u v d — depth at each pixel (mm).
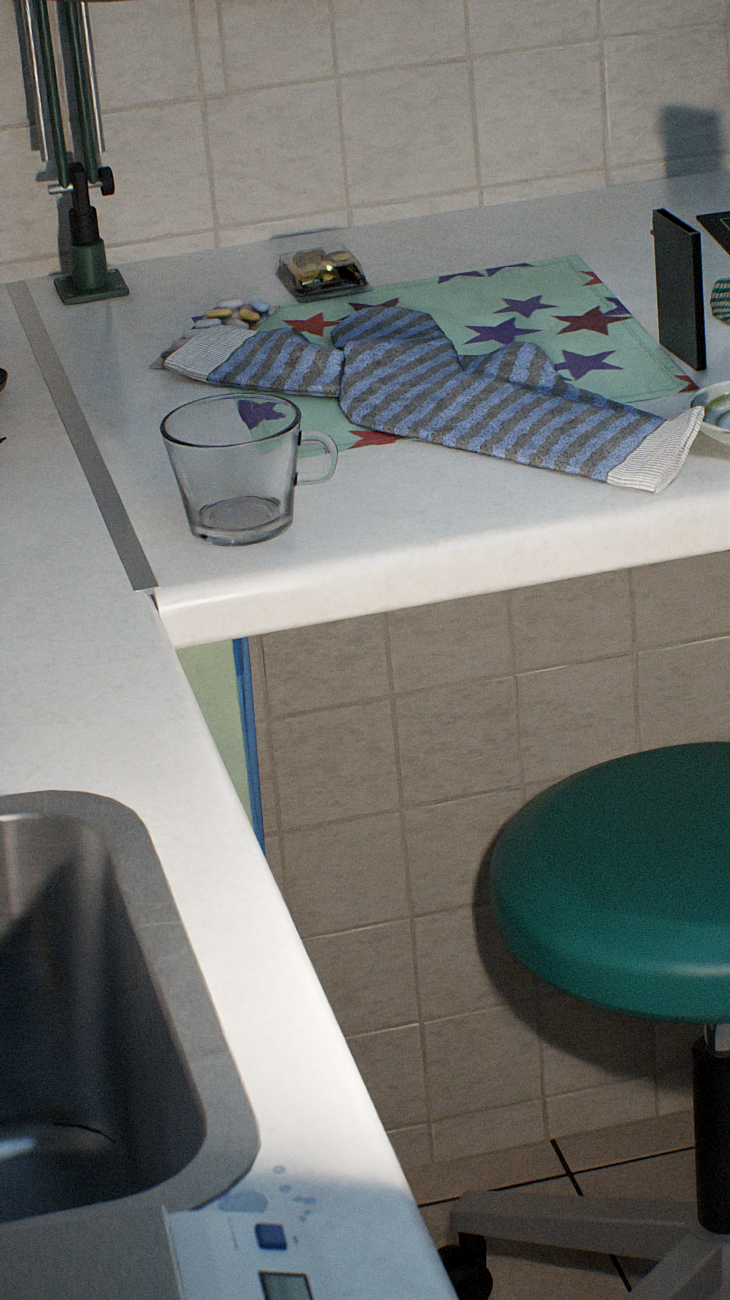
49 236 2550
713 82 2626
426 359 2290
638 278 2446
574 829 2525
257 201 2578
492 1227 2759
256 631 2039
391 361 2287
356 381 2265
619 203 2604
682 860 2468
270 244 2584
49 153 2480
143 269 2556
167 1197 1445
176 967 1619
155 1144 1679
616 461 2118
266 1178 1456
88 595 2023
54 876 1784
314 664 2760
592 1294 2810
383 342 2307
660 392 2239
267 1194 1445
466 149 2601
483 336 2361
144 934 1650
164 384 2331
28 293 2529
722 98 2634
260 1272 1354
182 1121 1566
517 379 2245
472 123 2594
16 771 1823
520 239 2545
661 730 2866
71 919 1789
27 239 2546
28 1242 1363
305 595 2036
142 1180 1754
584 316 2381
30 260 2555
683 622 2827
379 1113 2965
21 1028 1820
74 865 1774
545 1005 2958
